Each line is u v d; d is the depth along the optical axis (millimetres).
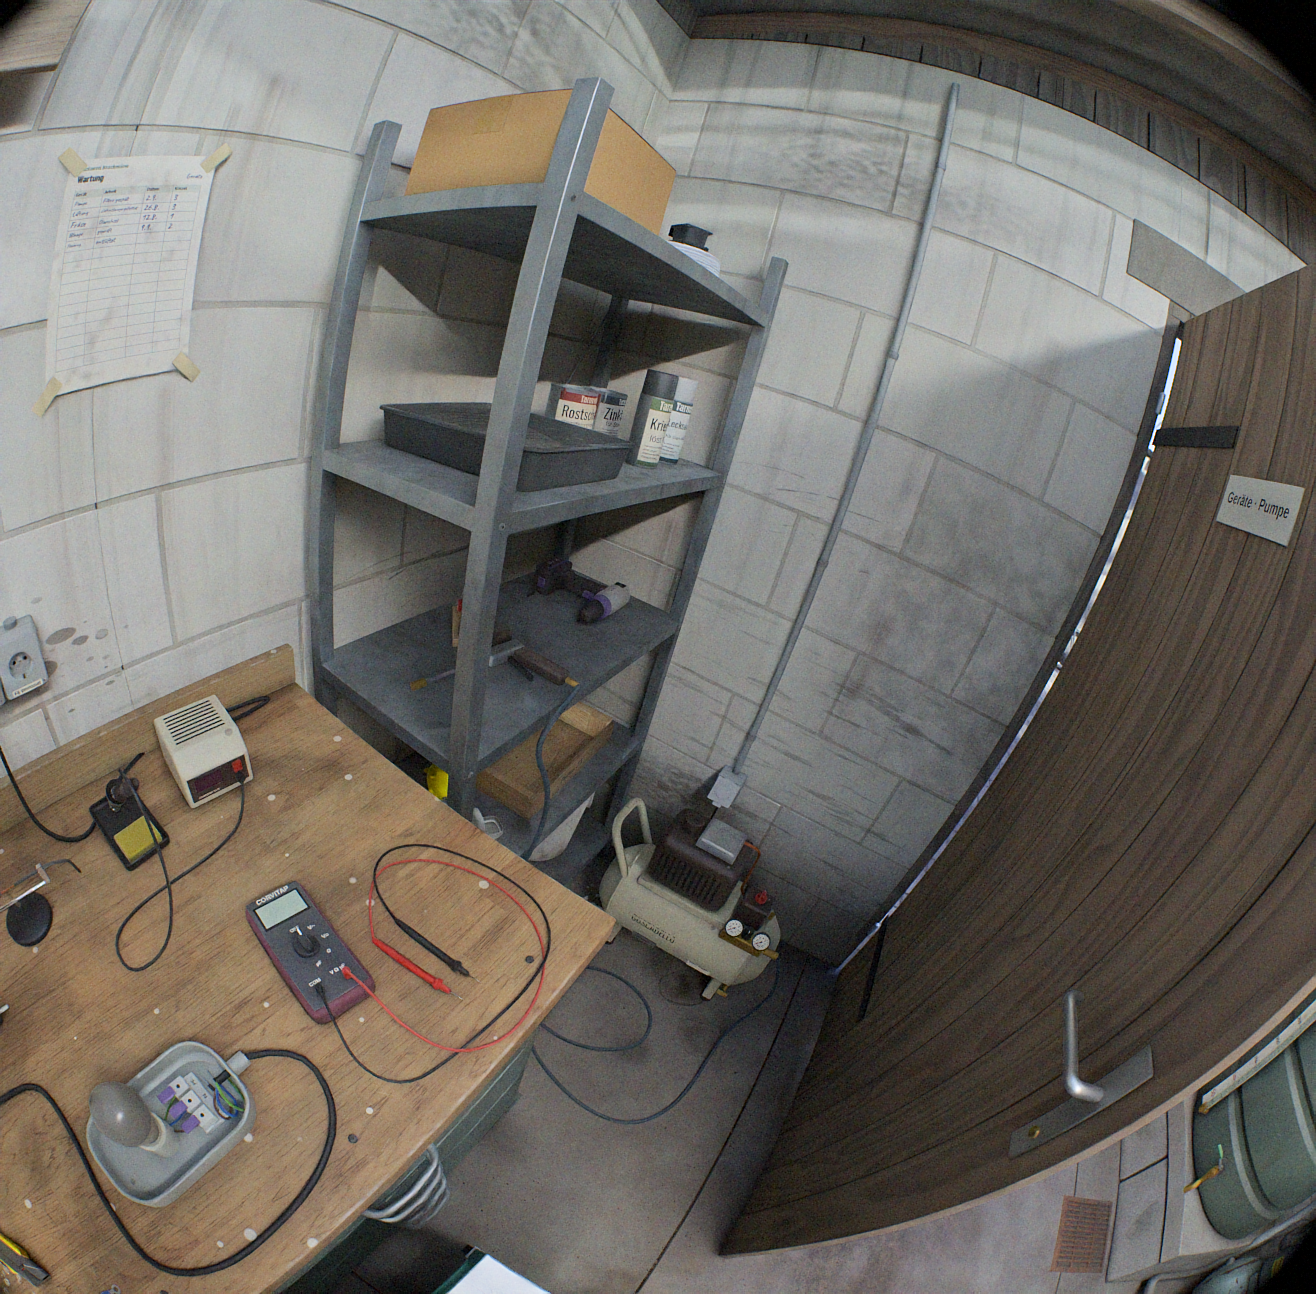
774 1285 705
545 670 1041
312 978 454
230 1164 274
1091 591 946
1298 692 262
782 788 1510
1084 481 882
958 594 1118
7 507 359
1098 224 626
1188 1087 197
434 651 1045
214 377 564
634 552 1490
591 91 369
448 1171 763
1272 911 209
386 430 796
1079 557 942
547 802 1045
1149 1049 277
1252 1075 525
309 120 428
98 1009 326
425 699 917
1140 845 486
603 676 1127
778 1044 1354
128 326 407
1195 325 547
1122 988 380
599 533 1518
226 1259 184
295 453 752
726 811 1628
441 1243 709
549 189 437
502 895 658
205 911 493
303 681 977
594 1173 953
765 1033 1383
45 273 264
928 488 1077
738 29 782
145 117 237
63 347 340
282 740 766
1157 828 463
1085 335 763
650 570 1483
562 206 443
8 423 317
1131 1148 826
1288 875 206
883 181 839
